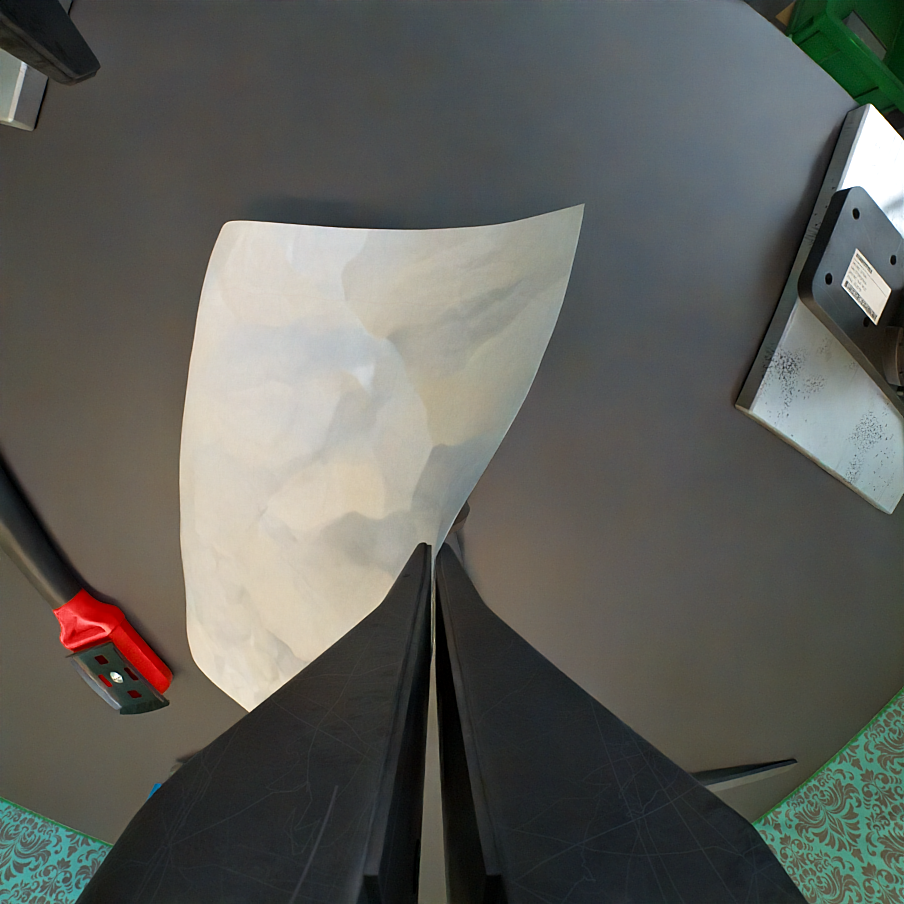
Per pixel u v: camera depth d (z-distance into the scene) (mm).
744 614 241
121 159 139
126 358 170
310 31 128
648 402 189
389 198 156
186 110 135
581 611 227
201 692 244
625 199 159
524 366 92
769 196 156
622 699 259
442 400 114
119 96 129
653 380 186
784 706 293
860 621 263
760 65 134
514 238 112
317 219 157
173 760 278
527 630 229
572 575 218
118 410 178
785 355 168
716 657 254
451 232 126
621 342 179
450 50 135
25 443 180
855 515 222
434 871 368
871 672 296
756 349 182
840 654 276
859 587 247
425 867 362
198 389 144
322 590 129
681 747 295
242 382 141
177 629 224
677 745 292
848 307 151
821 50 467
